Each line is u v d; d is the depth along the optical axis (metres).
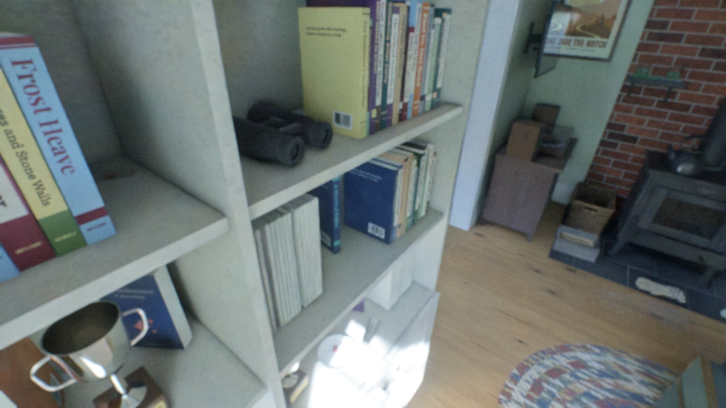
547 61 2.137
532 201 2.285
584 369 1.526
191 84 0.279
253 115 0.526
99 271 0.262
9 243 0.247
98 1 0.331
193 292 0.547
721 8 1.907
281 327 0.595
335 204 0.713
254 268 0.379
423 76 0.672
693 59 2.074
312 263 0.607
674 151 1.909
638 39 2.221
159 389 0.449
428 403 1.383
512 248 2.346
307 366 0.862
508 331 1.715
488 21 1.875
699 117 2.166
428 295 1.095
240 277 0.386
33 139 0.239
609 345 1.643
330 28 0.506
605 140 2.560
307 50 0.552
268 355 0.457
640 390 1.430
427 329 1.147
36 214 0.254
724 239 1.810
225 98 0.281
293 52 0.672
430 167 0.868
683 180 1.860
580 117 2.623
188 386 0.493
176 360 0.530
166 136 0.357
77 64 0.404
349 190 0.826
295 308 0.610
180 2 0.242
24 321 0.223
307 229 0.561
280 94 0.680
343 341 0.914
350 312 1.025
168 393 0.483
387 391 0.889
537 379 1.479
